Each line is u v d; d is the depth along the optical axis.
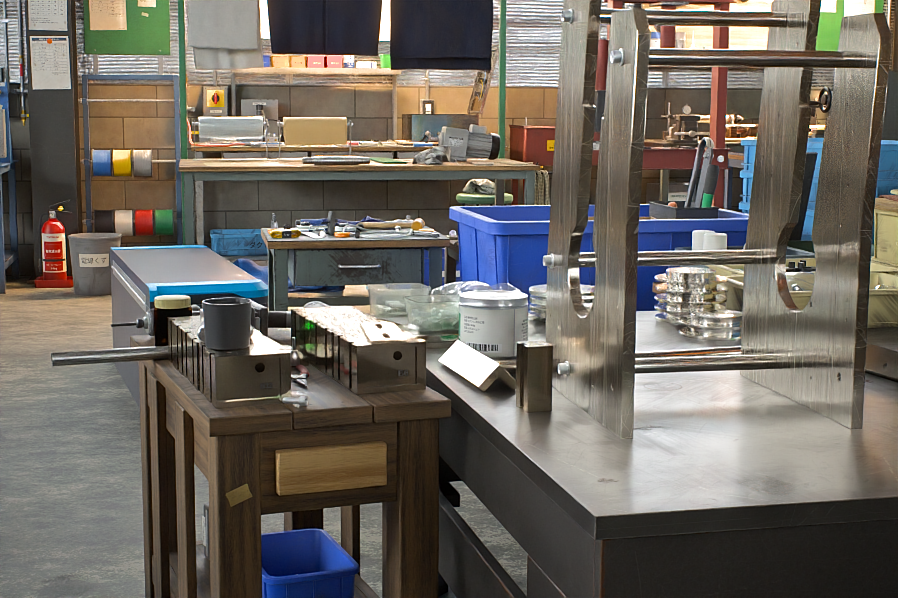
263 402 2.323
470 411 2.323
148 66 8.741
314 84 8.939
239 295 4.817
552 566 1.940
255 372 2.316
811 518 1.788
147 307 4.734
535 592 2.025
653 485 1.855
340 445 2.331
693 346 2.891
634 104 2.013
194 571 2.491
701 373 2.609
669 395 2.415
